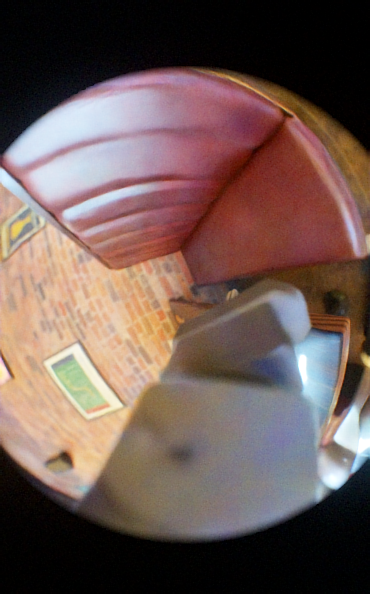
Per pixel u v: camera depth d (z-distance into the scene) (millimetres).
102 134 104
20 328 812
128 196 317
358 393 408
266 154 219
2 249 648
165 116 106
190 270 1220
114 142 137
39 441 752
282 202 283
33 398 822
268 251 429
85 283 1028
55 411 909
